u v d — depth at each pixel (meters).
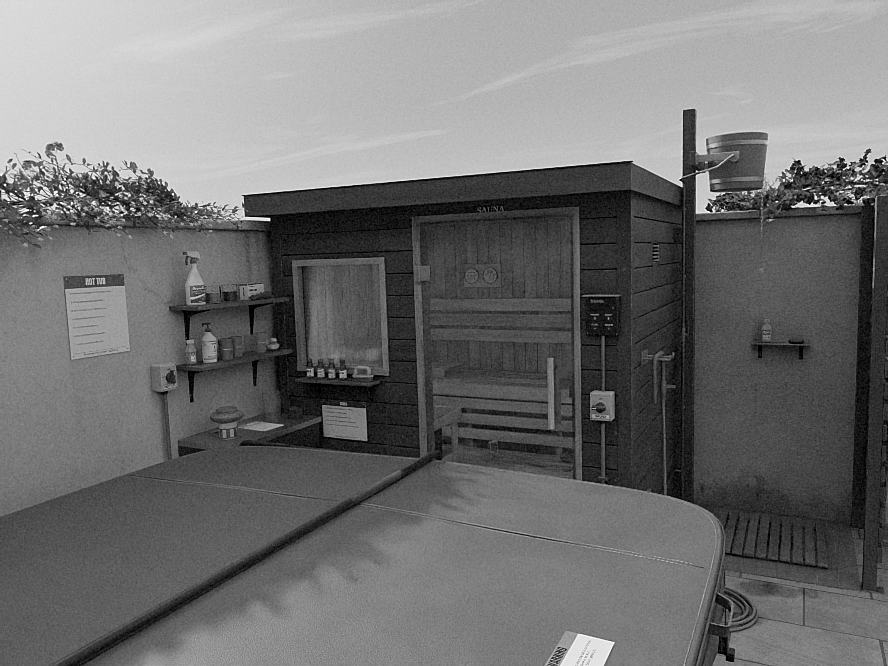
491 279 5.206
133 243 3.312
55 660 1.370
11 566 1.848
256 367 4.049
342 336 4.601
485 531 1.976
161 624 1.497
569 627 1.473
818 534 4.220
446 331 5.405
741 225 4.560
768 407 4.609
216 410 3.542
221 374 3.835
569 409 4.480
